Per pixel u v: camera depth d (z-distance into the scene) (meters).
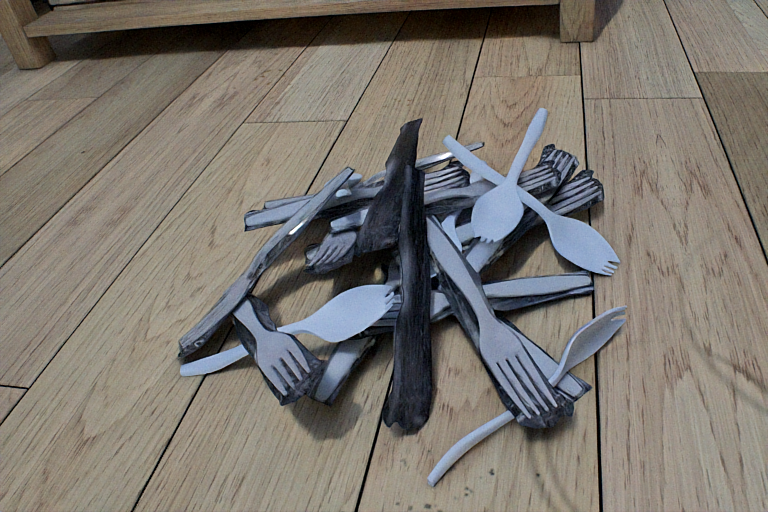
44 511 0.344
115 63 0.941
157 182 0.633
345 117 0.706
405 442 0.363
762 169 0.547
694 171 0.555
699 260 0.461
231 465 0.360
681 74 0.714
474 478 0.340
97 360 0.438
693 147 0.586
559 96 0.696
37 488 0.357
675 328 0.411
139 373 0.424
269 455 0.363
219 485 0.350
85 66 0.947
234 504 0.339
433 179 0.515
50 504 0.347
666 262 0.463
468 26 0.903
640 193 0.536
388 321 0.410
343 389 0.398
